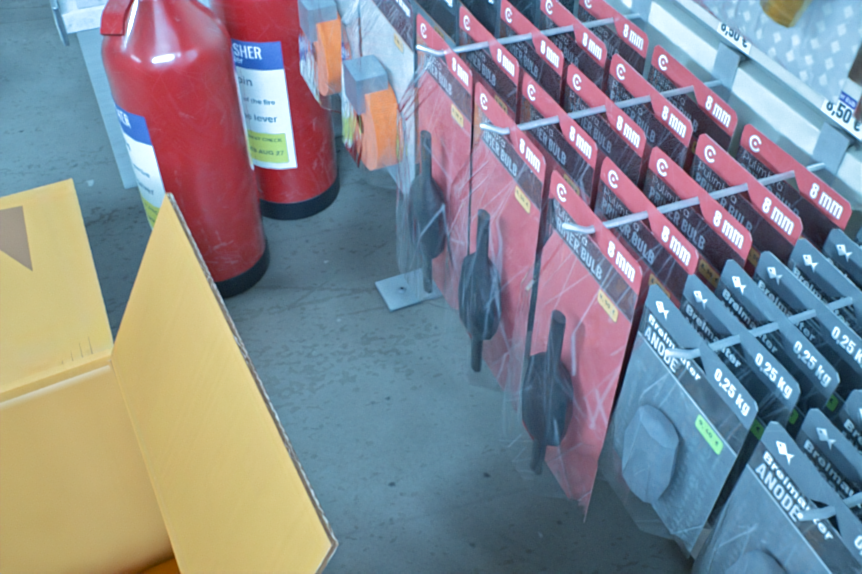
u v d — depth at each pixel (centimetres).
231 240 114.5
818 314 46.0
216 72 98.9
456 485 99.8
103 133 148.4
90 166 141.9
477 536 95.2
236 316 118.4
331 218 132.9
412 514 97.1
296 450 103.1
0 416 69.3
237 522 51.5
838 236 49.9
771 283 48.8
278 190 128.2
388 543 94.6
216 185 107.7
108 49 96.6
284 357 113.2
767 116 59.7
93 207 134.5
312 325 117.2
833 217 53.0
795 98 58.3
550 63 65.1
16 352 69.0
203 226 111.0
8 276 70.6
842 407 42.6
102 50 97.9
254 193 115.4
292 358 113.1
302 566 45.5
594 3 70.8
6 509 76.2
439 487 99.6
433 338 115.7
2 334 69.2
